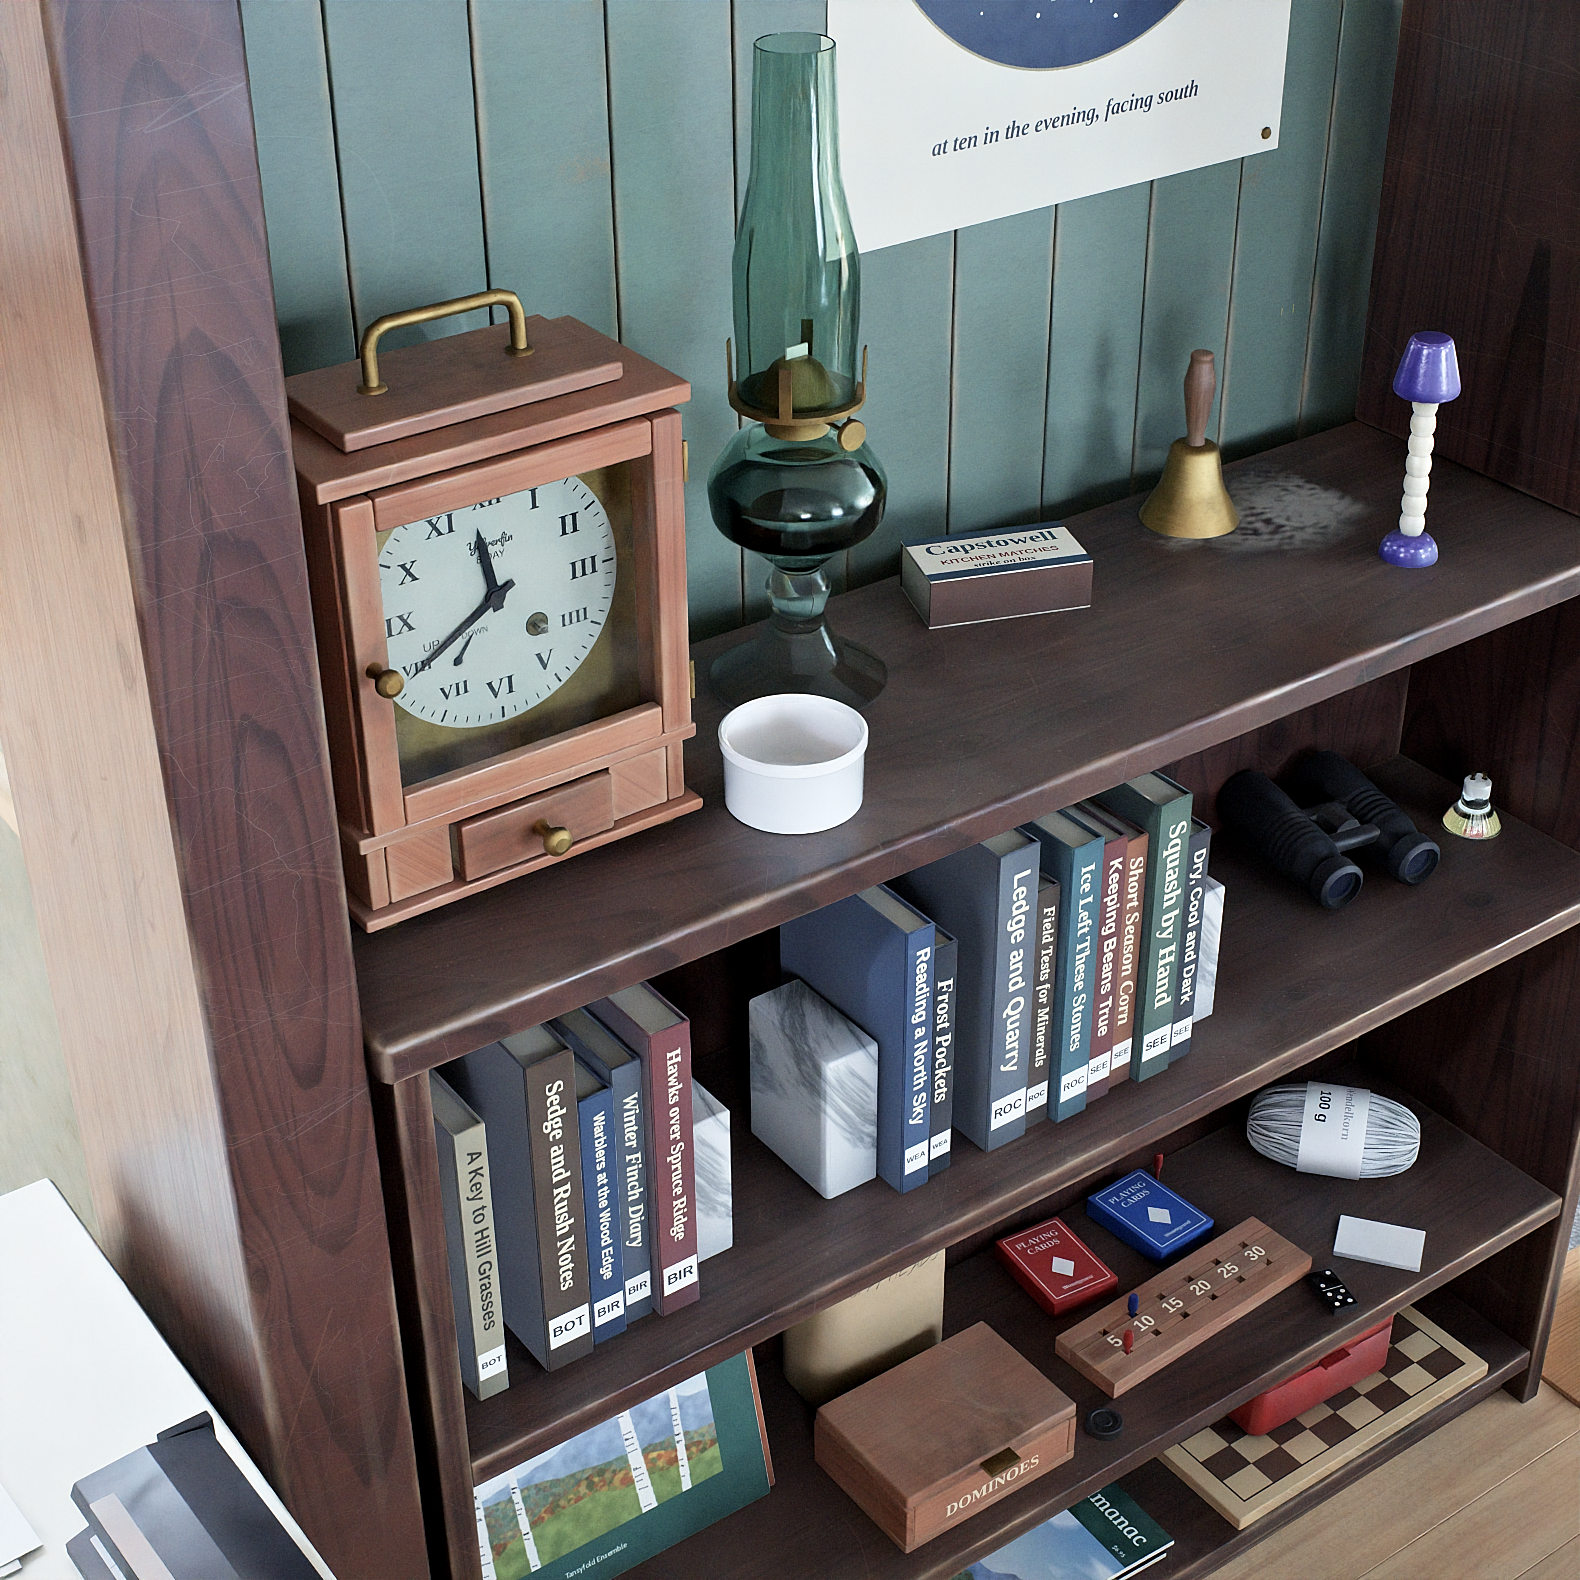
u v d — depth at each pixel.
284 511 1.155
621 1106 1.539
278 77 1.386
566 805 1.438
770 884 1.450
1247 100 1.838
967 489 1.842
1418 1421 2.277
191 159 1.055
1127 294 1.853
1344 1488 2.297
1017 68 1.696
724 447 1.689
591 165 1.531
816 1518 1.938
